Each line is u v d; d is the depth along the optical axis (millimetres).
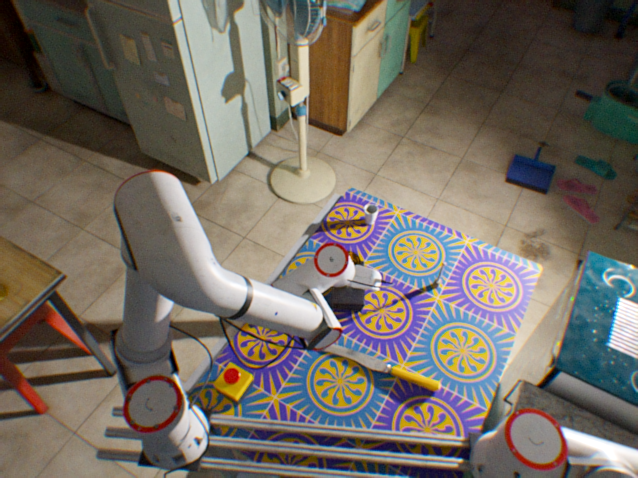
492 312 1396
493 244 2663
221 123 2677
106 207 2813
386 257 1512
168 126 2652
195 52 2273
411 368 1291
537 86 3553
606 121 3163
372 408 1226
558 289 2488
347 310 1397
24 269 1633
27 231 2701
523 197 2878
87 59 2874
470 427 1198
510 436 953
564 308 1463
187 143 2672
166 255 732
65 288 2476
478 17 4154
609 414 1277
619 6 4023
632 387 1217
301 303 975
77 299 2437
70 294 2455
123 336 1017
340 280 1137
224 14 2342
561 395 1327
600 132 3242
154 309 932
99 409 2102
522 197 2878
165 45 2210
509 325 1370
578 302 1366
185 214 789
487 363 1301
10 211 2790
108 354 2258
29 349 2271
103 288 2477
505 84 3566
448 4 4289
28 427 2055
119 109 3080
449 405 1231
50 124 3263
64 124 3263
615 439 1220
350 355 1307
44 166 3017
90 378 2187
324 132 3227
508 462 966
